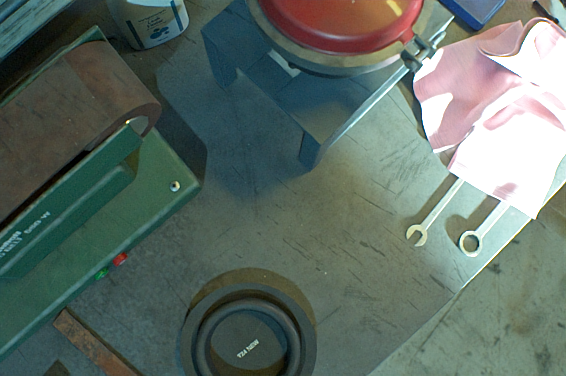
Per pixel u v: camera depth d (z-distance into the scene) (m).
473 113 0.759
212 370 0.703
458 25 0.819
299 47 0.519
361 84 0.618
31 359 0.715
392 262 0.753
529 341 1.610
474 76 0.793
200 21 0.809
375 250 0.755
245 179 0.768
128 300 0.735
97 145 0.554
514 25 0.778
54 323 0.720
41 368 0.714
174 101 0.786
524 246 1.663
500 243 0.761
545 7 0.831
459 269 0.753
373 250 0.755
